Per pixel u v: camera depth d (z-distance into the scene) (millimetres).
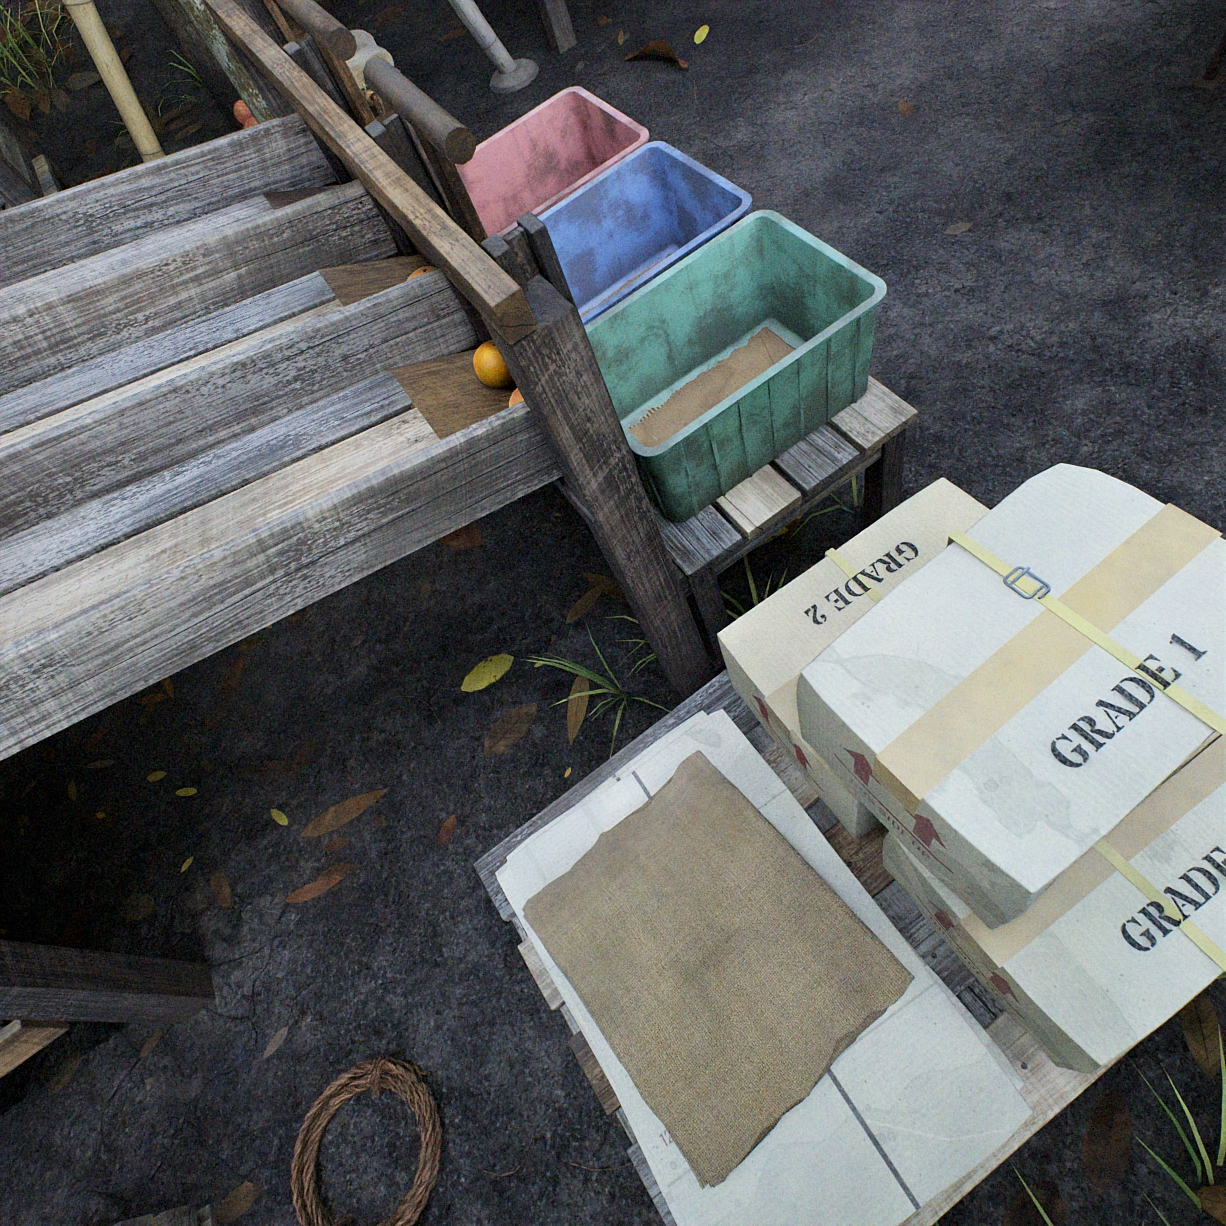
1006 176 1593
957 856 653
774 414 973
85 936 1303
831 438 1051
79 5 1703
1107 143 1564
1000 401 1341
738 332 1164
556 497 1495
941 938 890
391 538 740
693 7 2229
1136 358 1313
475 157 1311
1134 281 1388
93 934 1301
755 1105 810
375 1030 1110
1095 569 695
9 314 903
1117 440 1250
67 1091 1185
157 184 1110
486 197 1363
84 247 1114
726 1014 856
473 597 1432
